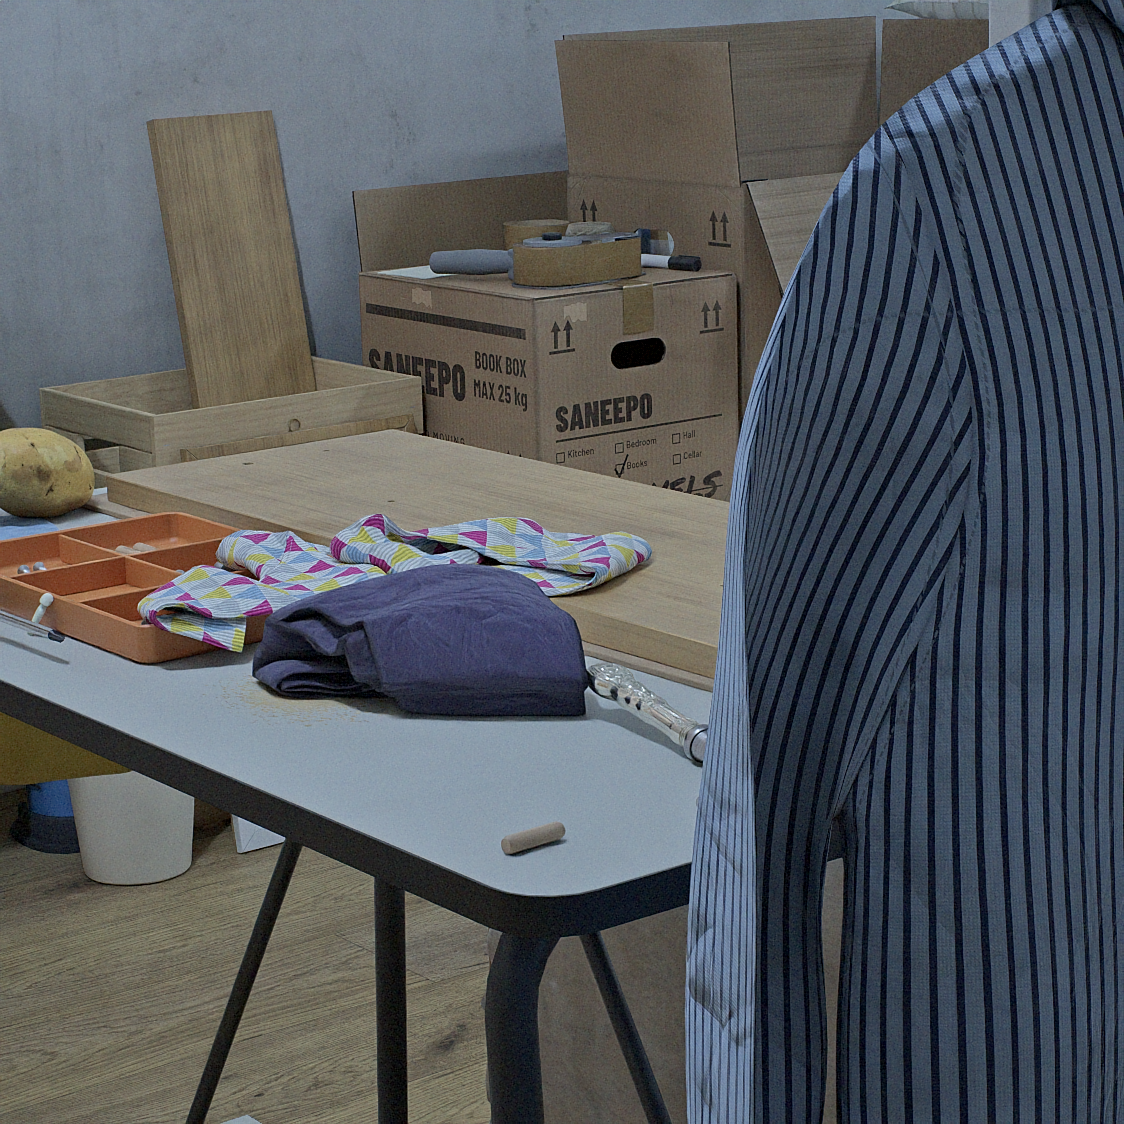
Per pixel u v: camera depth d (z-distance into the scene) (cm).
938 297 90.9
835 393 91.2
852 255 89.5
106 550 166.1
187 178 372.8
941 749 94.0
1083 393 93.0
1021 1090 96.3
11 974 308.8
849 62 421.6
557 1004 205.2
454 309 359.9
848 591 94.7
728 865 89.9
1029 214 92.3
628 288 354.3
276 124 384.0
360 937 316.8
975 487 92.5
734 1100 90.3
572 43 384.5
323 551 162.0
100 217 369.9
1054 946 95.5
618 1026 149.9
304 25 384.2
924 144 90.6
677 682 141.1
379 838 118.6
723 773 90.5
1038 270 92.2
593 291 351.7
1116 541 94.4
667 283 358.6
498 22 403.9
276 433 353.2
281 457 192.2
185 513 174.7
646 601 148.8
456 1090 274.6
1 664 148.6
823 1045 98.9
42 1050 287.5
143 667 147.1
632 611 146.7
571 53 385.2
